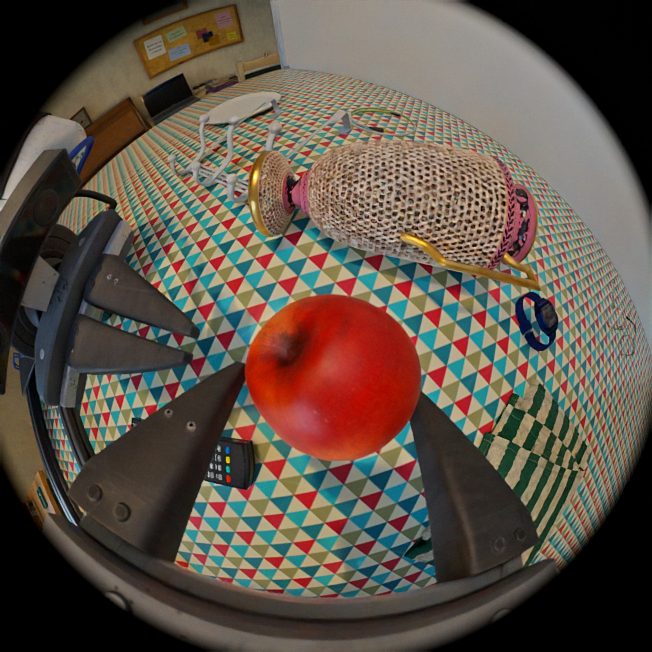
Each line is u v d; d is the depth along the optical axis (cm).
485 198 14.0
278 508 18.7
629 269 19.6
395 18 21.6
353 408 5.9
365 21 26.6
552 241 26.8
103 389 23.2
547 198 30.5
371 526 17.5
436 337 23.3
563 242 26.8
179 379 23.4
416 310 24.4
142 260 29.3
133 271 9.0
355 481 19.3
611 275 24.0
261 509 18.6
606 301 22.4
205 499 18.9
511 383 20.9
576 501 12.3
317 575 15.4
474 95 30.8
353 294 25.4
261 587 14.5
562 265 25.3
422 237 17.9
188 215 31.2
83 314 8.1
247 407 22.2
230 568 15.6
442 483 5.0
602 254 25.8
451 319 23.8
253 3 48.7
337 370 5.9
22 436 41.4
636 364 16.5
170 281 27.5
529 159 32.7
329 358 6.0
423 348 23.1
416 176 15.3
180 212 31.7
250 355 8.2
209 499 19.0
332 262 26.7
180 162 37.4
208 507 18.6
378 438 6.3
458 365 22.2
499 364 21.8
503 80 21.0
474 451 5.8
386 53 35.1
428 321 23.9
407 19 20.3
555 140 22.4
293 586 14.7
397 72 39.6
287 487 19.5
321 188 18.7
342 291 25.5
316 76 52.7
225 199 31.5
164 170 37.3
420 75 36.1
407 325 23.9
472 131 38.0
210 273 27.4
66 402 6.9
